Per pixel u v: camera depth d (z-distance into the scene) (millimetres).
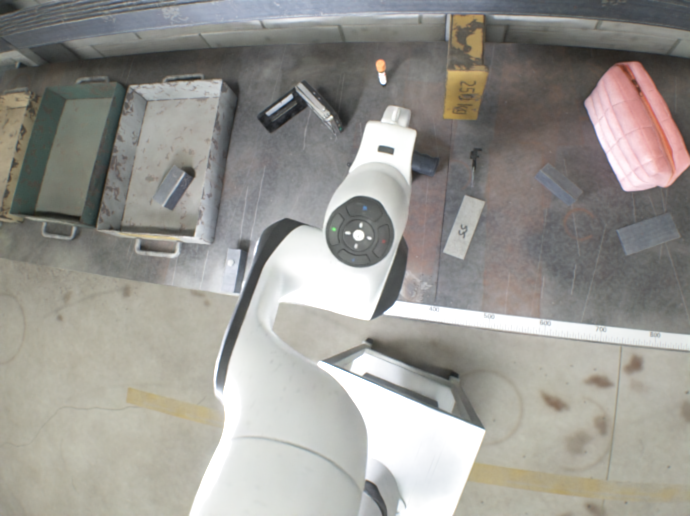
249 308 379
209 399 1741
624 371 1403
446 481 790
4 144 1096
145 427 1786
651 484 1306
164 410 1779
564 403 1434
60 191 1007
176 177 880
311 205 846
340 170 845
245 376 307
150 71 1010
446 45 841
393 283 447
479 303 739
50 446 1886
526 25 879
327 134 866
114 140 953
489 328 727
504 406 1480
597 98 699
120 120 908
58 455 1867
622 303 682
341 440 263
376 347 1623
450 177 791
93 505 1779
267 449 244
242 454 245
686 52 826
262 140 898
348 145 850
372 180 411
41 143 1009
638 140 618
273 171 879
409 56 855
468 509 1441
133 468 1765
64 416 1894
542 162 756
